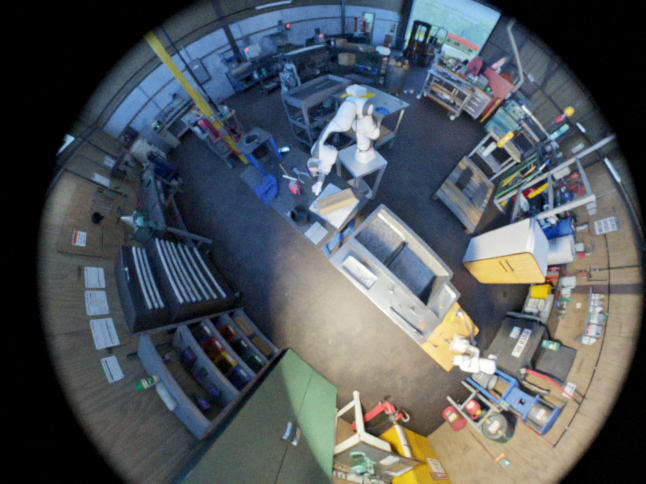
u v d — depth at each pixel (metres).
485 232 1.967
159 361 0.491
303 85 1.196
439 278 1.001
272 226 1.971
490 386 1.416
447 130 2.183
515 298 1.860
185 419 0.426
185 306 0.940
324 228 1.081
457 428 1.279
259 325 1.852
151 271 0.838
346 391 1.767
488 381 1.517
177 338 0.843
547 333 1.039
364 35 1.715
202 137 1.224
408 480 0.668
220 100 2.320
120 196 0.776
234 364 1.077
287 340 1.836
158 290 0.824
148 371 0.450
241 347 1.416
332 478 0.697
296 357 1.726
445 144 2.132
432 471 0.785
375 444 0.950
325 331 1.848
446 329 1.242
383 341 1.833
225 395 0.806
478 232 1.966
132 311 0.499
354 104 0.569
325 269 1.917
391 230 1.025
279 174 1.127
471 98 1.716
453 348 1.204
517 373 1.023
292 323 1.856
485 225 1.979
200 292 1.217
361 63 2.129
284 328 1.850
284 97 1.182
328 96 1.286
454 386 1.742
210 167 2.102
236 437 0.468
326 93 1.208
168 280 0.905
